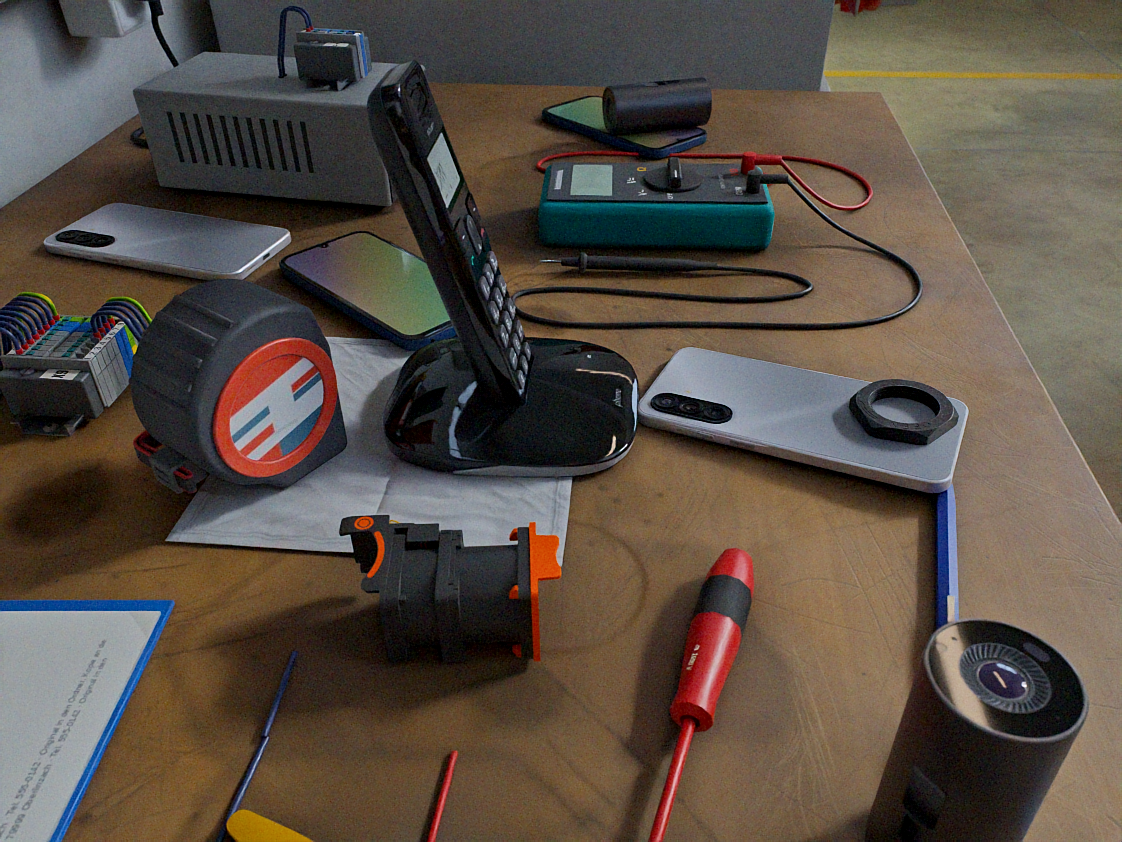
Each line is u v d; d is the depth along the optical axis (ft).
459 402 1.590
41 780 1.094
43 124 2.782
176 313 1.363
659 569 1.377
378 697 1.198
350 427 1.651
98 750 1.131
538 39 3.453
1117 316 7.732
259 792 1.094
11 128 2.649
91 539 1.440
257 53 3.593
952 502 1.457
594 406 1.619
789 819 1.061
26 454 1.611
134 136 2.823
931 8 16.180
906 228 2.314
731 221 2.165
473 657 1.248
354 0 3.440
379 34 3.502
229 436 1.366
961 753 0.834
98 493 1.527
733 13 3.333
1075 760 1.122
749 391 1.690
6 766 1.110
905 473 1.477
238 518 1.465
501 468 1.525
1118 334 7.504
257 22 3.524
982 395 1.731
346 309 1.955
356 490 1.516
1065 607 1.314
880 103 3.084
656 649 1.257
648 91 2.711
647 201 2.168
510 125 2.950
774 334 1.913
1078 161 10.468
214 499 1.502
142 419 1.401
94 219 2.324
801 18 3.320
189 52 3.601
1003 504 1.488
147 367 1.346
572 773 1.109
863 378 1.780
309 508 1.482
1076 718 0.815
